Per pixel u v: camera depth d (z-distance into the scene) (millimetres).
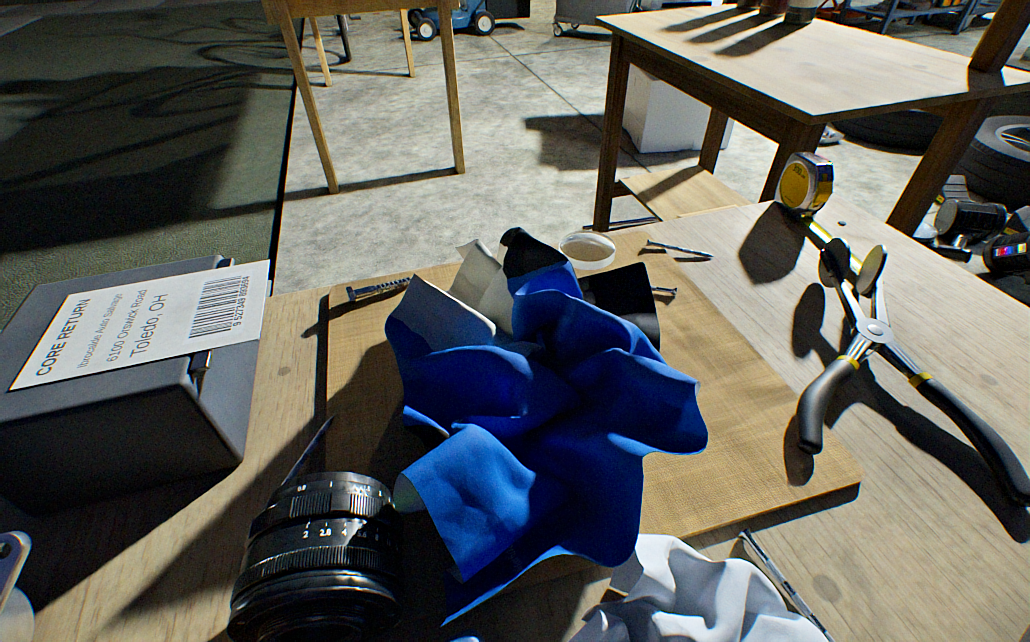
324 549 179
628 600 197
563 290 318
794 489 259
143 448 252
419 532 247
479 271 354
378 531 196
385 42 4432
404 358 278
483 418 251
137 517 262
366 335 358
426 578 230
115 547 250
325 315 383
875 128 2445
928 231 1602
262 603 168
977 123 900
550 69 3648
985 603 221
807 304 378
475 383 276
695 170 1609
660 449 209
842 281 362
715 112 1533
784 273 408
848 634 213
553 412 267
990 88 801
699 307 372
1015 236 1582
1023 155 1902
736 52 1004
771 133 876
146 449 253
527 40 4351
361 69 3781
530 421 251
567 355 296
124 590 234
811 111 741
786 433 285
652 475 267
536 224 1985
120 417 235
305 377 334
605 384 285
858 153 2412
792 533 246
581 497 257
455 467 201
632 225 1941
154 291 288
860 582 228
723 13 1299
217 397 266
